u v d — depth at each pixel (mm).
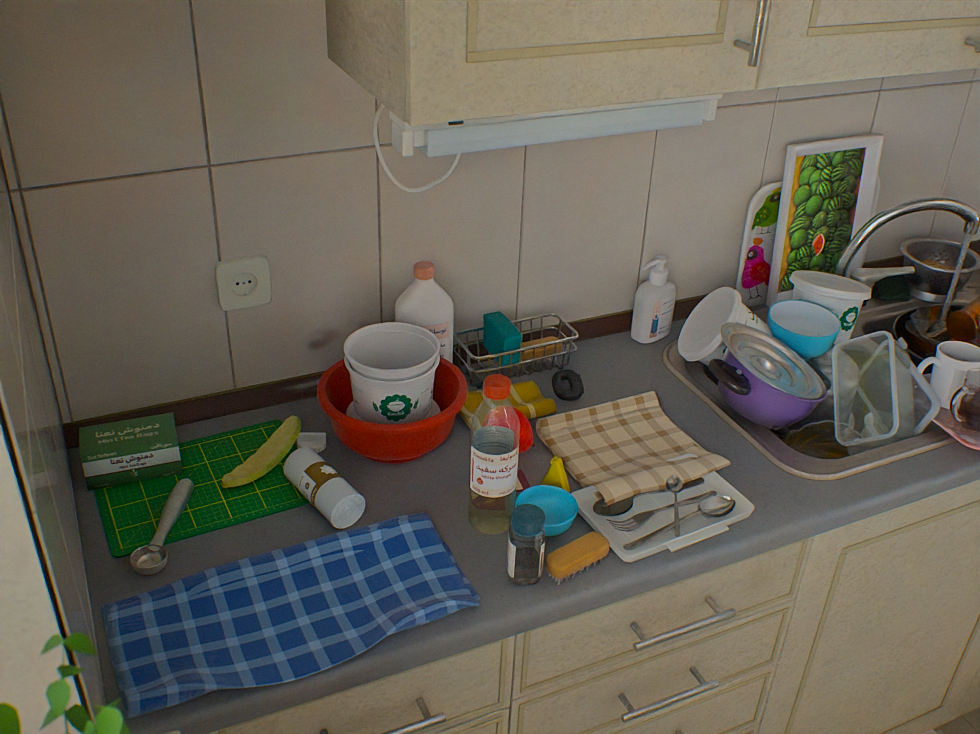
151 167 1352
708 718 1597
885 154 1945
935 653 1849
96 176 1326
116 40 1251
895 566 1609
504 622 1221
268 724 1159
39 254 1345
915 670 1849
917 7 1355
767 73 1302
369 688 1202
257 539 1327
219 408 1572
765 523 1391
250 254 1479
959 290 1987
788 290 1955
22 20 1192
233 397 1581
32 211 1312
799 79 1331
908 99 1897
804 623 1574
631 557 1298
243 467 1439
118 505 1372
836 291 1744
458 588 1252
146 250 1407
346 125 1442
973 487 1590
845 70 1357
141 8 1244
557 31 1143
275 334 1566
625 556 1299
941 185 2063
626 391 1674
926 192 2054
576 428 1545
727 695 1585
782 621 1537
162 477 1429
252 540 1325
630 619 1362
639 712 1417
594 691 1414
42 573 777
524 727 1386
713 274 1909
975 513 1638
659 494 1433
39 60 1223
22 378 896
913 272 1860
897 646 1763
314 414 1584
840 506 1429
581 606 1266
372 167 1493
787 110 1781
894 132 1926
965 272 1923
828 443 1679
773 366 1619
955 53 1430
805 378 1625
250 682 1103
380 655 1163
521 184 1621
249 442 1510
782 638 1568
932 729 2170
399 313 1548
